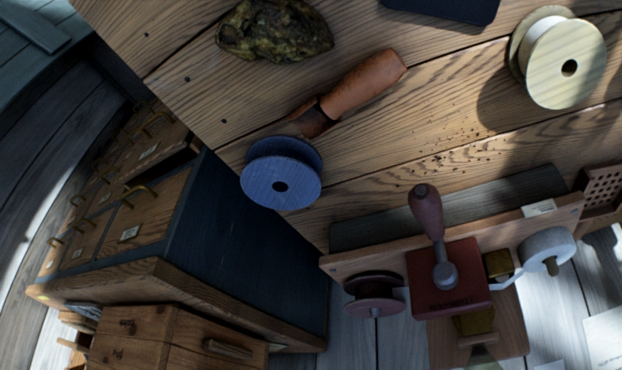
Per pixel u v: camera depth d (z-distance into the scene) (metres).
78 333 0.669
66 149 0.856
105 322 0.386
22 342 0.553
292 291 0.531
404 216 0.371
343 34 0.215
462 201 0.339
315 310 0.584
